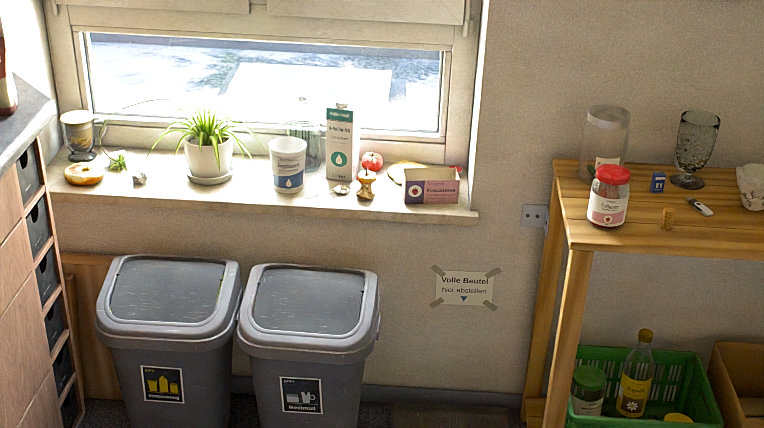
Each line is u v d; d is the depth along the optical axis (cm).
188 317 221.6
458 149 252.1
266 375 224.5
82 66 246.9
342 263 244.8
